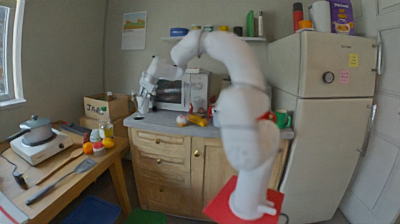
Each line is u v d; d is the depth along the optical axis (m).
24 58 0.677
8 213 0.184
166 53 1.406
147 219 0.674
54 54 0.917
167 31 1.392
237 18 1.291
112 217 0.624
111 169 0.737
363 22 0.768
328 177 0.642
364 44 0.578
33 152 0.430
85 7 1.184
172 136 0.765
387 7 0.554
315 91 0.642
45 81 0.844
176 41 1.251
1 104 0.506
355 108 0.604
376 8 0.636
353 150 0.611
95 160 0.571
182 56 0.541
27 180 0.331
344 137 0.621
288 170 0.682
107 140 0.685
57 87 0.951
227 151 0.307
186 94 0.929
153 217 0.695
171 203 0.806
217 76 1.348
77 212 0.586
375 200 0.473
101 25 1.439
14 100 0.608
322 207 0.650
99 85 1.461
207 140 0.737
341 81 0.613
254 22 1.126
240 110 0.283
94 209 0.646
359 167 0.691
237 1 1.281
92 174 0.502
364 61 0.583
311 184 0.661
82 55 1.214
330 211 0.641
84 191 0.948
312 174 0.658
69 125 0.784
